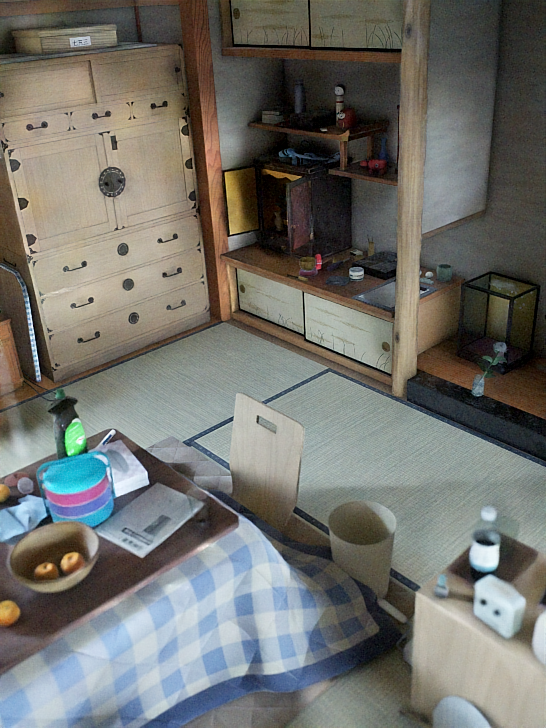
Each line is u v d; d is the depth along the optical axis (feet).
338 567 7.688
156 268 13.435
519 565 6.099
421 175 10.026
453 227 11.183
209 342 13.877
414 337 11.190
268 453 8.830
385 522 7.873
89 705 6.160
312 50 11.204
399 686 6.934
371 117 12.644
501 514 9.035
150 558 6.678
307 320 13.147
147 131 12.415
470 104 10.445
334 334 12.726
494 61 10.506
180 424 11.325
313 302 12.845
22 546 6.589
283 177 13.377
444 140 10.302
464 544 8.600
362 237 13.812
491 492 9.426
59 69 11.146
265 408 8.736
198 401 11.923
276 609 7.051
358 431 10.868
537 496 9.303
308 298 12.908
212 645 7.005
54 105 11.259
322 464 10.179
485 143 11.005
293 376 12.495
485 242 11.807
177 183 13.172
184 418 11.476
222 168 13.557
